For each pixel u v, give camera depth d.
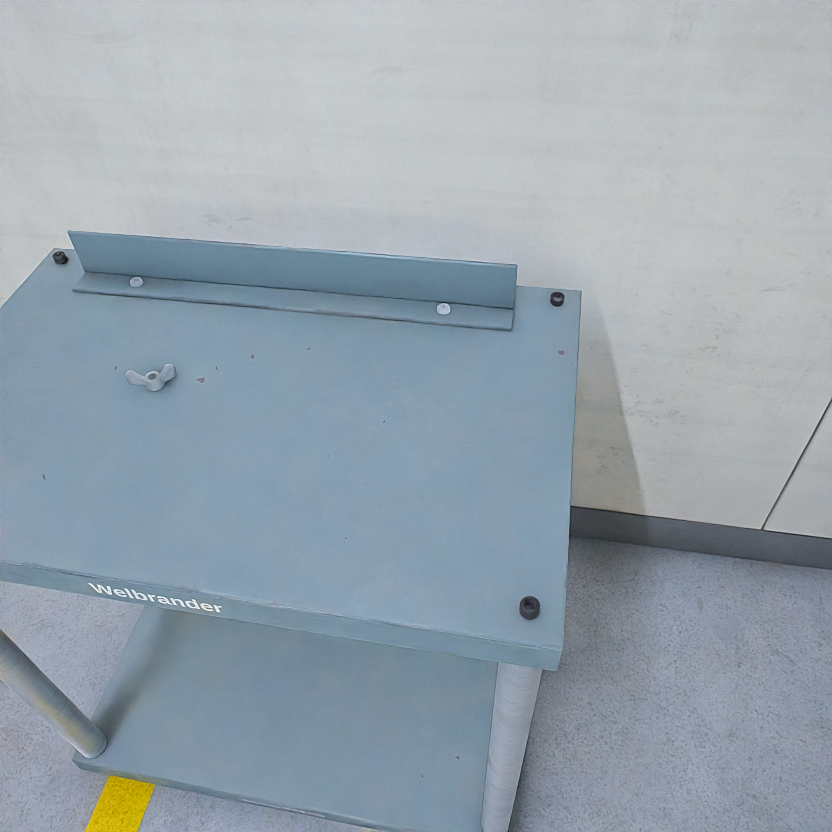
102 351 0.515
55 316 0.544
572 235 0.597
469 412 0.462
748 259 0.584
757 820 0.679
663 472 0.787
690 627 0.813
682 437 0.743
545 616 0.364
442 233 0.619
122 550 0.400
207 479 0.432
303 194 0.616
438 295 0.528
